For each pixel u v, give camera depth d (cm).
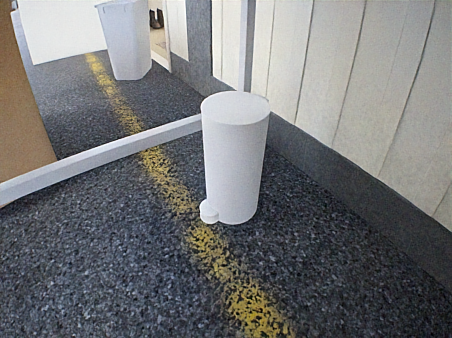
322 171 81.5
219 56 114.9
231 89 113.6
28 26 182.9
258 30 88.8
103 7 134.4
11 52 60.8
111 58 152.9
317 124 78.9
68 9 193.4
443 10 40.1
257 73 96.5
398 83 53.4
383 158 62.2
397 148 58.6
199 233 68.4
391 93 55.5
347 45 61.5
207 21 113.5
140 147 64.1
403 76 51.9
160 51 214.2
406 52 49.7
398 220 62.4
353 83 64.1
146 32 163.1
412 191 58.0
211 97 63.4
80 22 203.3
